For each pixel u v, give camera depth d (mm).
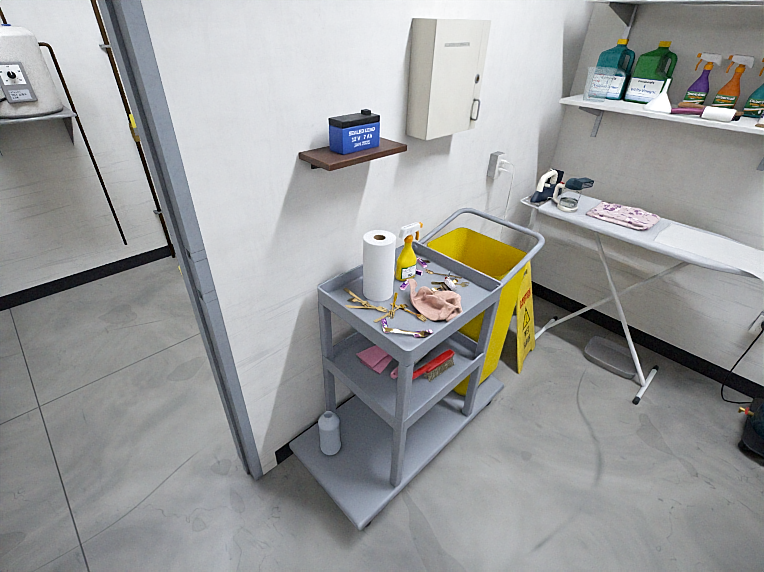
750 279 1980
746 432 1900
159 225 3095
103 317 2590
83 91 2437
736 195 1898
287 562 1462
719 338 2175
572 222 1983
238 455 1789
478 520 1602
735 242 1802
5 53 1891
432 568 1458
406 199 1616
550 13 1772
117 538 1513
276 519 1585
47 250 2654
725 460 1852
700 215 2029
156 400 2051
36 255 2624
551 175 2174
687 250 1725
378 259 1306
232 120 990
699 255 1692
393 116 1369
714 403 2131
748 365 2125
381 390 1487
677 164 2018
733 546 1546
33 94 2009
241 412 1461
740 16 1671
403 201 1608
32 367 2216
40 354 2300
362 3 1104
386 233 1346
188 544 1502
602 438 1933
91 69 2420
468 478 1747
